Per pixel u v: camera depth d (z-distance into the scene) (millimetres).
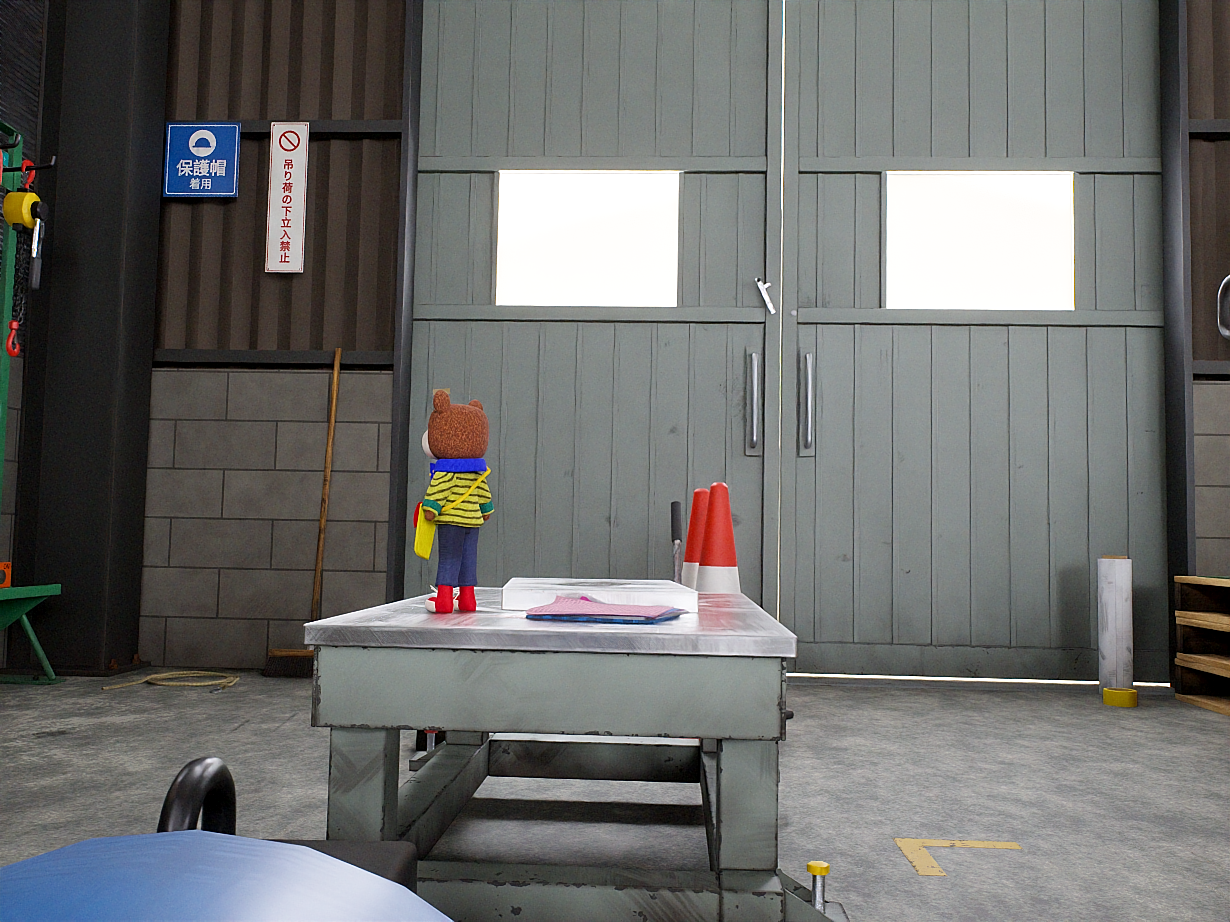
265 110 4603
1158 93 4524
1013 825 2171
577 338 4573
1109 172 4488
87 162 4345
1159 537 4397
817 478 4479
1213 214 4386
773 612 4424
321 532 4231
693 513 3855
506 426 4569
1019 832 2120
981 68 4570
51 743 2792
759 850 1426
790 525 4445
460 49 4696
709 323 4555
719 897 1349
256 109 4629
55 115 4330
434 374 4601
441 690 1384
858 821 2178
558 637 1369
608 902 1355
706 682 1368
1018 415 4461
